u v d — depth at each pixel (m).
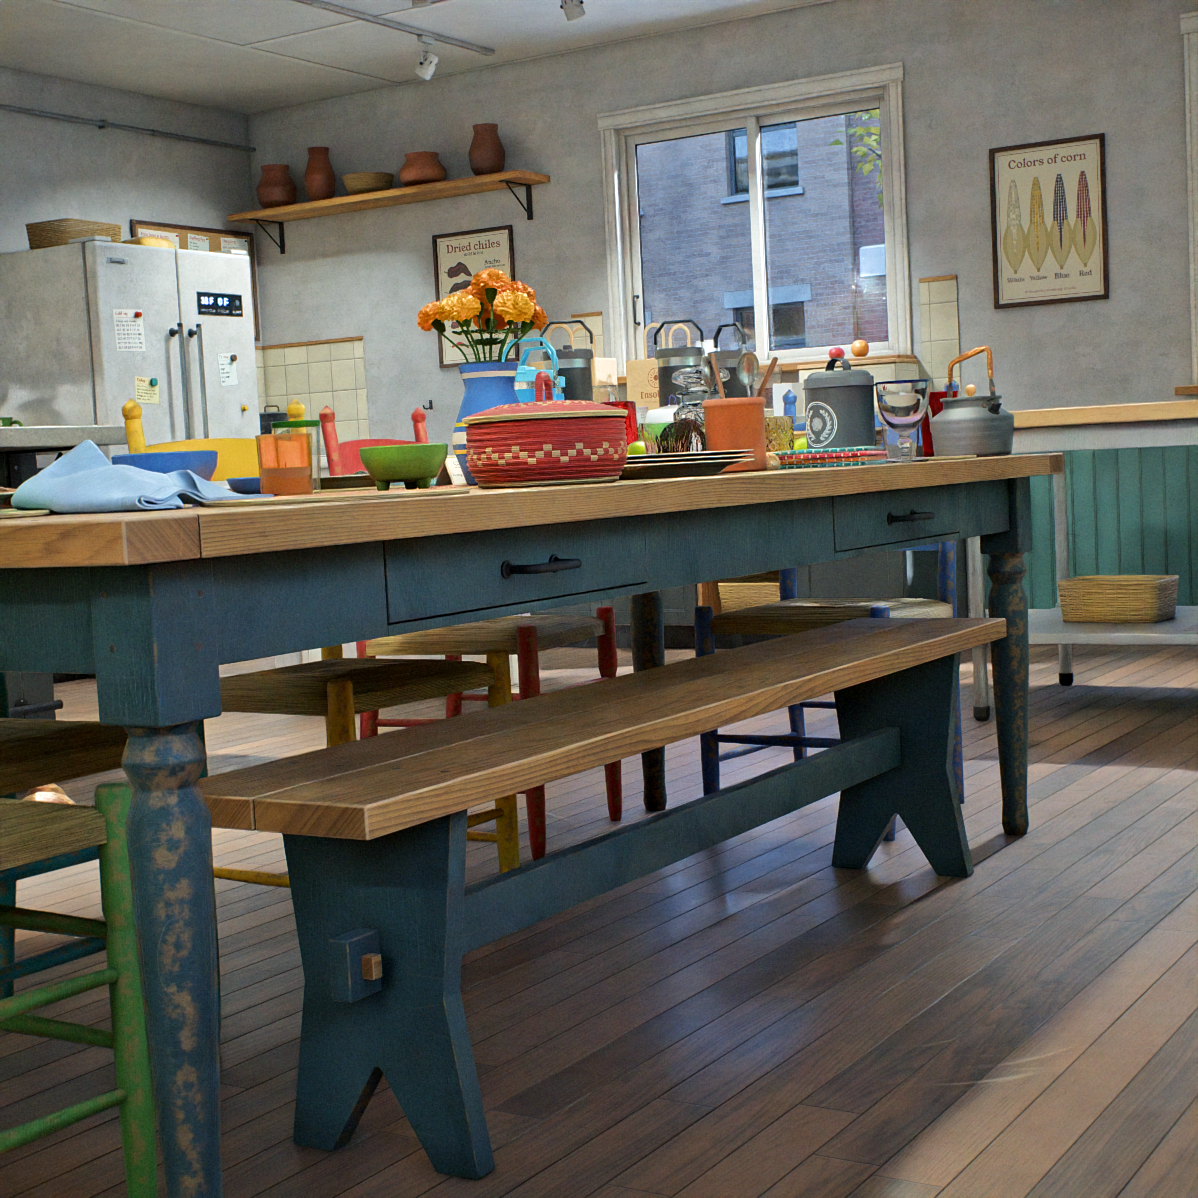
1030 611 7.307
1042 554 7.260
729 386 3.770
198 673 1.668
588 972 2.806
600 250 8.218
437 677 2.997
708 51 7.843
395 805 1.853
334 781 1.966
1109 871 3.287
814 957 2.825
